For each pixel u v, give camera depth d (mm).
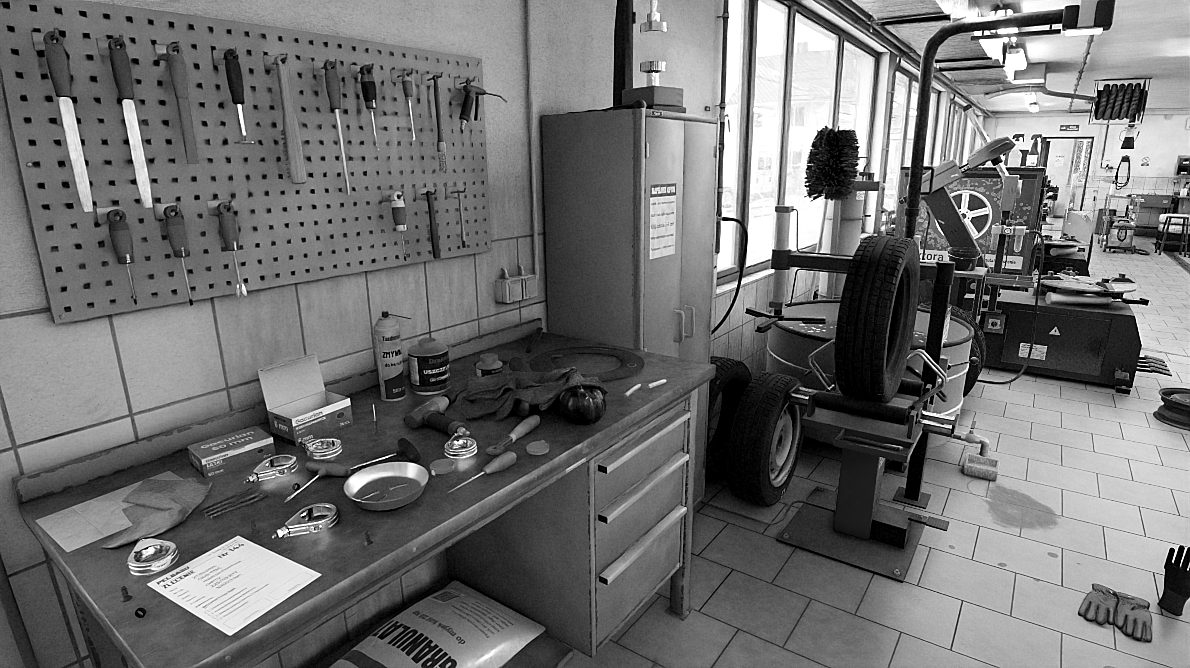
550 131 2103
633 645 1947
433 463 1239
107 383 1220
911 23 4119
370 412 1534
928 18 4033
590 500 1501
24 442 1120
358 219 1605
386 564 964
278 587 888
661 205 2056
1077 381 4199
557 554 1611
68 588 1158
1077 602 2070
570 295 2210
